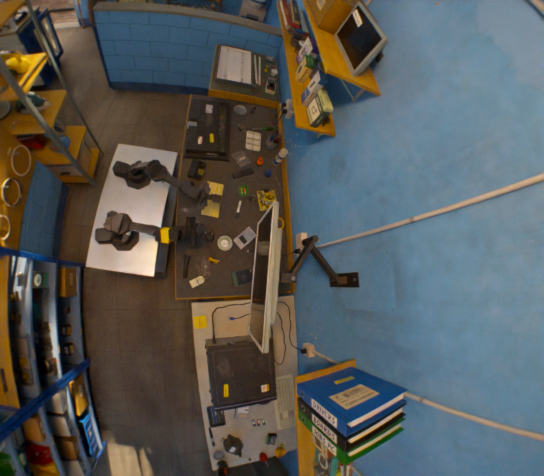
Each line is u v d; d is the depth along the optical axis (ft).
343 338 3.208
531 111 0.925
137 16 4.063
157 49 5.407
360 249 2.986
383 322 2.492
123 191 4.202
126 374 5.086
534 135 0.946
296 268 2.786
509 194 1.206
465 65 1.360
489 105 1.252
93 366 4.732
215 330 4.050
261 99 5.599
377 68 2.466
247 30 5.304
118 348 5.197
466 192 1.582
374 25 1.776
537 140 0.931
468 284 1.543
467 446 1.125
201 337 3.918
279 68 6.026
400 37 1.994
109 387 4.758
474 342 1.399
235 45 5.829
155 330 5.771
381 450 2.065
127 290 5.704
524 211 1.094
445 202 1.797
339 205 3.459
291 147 5.185
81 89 6.007
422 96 1.906
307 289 4.363
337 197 3.508
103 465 3.789
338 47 2.396
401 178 2.312
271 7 7.077
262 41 5.766
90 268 5.364
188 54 5.893
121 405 4.741
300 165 4.741
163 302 6.055
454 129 1.626
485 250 1.414
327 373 2.667
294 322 4.700
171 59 5.945
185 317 6.208
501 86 1.104
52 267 3.649
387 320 2.435
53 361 3.118
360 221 2.998
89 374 4.610
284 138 5.597
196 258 4.281
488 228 1.392
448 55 1.494
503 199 1.258
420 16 1.640
